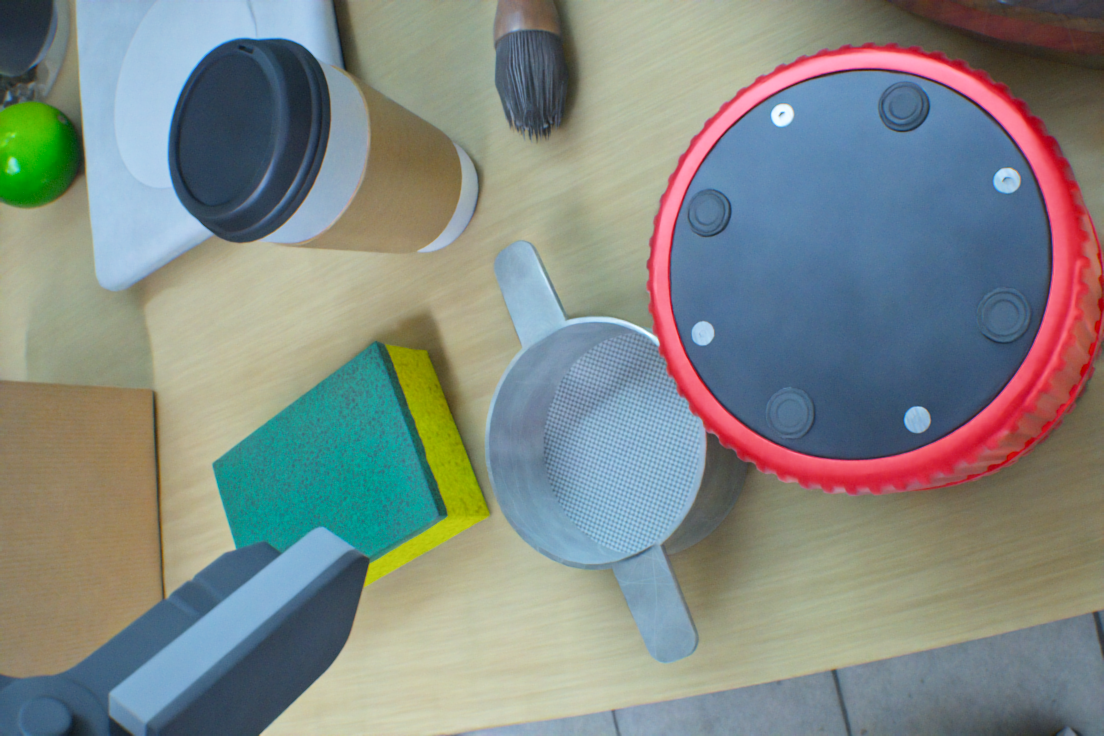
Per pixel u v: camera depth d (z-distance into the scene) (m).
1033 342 0.212
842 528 0.308
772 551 0.319
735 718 1.210
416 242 0.368
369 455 0.364
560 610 0.358
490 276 0.381
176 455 0.470
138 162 0.462
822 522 0.311
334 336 0.420
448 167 0.360
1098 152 0.273
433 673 0.385
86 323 0.517
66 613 0.421
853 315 0.233
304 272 0.432
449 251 0.391
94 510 0.441
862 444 0.230
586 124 0.363
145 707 0.096
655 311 0.259
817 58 0.240
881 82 0.231
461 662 0.378
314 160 0.298
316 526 0.375
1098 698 0.997
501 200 0.380
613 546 0.344
